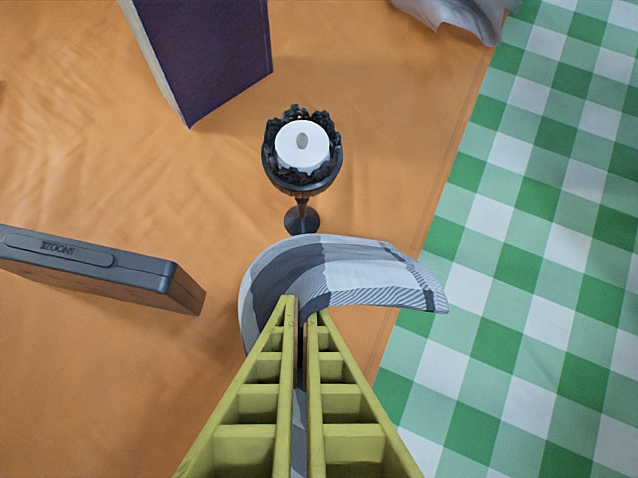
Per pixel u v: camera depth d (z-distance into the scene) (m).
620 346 0.380
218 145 0.430
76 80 0.448
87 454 0.339
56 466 0.336
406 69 0.466
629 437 0.357
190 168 0.420
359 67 0.465
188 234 0.399
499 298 0.390
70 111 0.436
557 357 0.376
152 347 0.366
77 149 0.423
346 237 0.198
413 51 0.474
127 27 0.471
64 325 0.370
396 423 0.354
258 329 0.161
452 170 0.430
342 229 0.406
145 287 0.279
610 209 0.422
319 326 0.111
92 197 0.407
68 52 0.458
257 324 0.163
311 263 0.152
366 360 0.368
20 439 0.341
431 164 0.431
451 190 0.423
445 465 0.346
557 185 0.429
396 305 0.117
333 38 0.476
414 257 0.399
